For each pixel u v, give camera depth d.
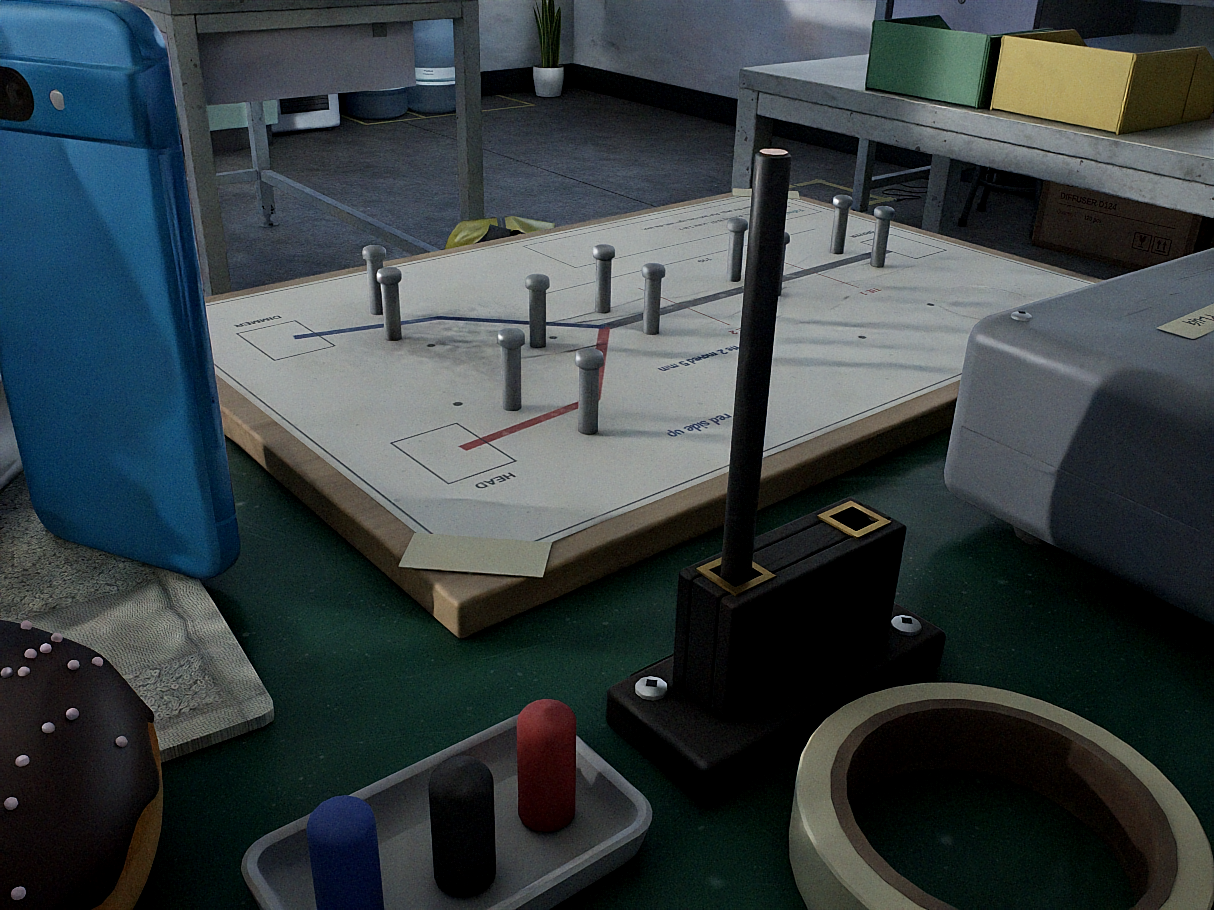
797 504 0.371
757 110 1.621
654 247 0.582
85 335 0.293
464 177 2.424
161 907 0.222
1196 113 1.321
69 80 0.258
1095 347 0.310
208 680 0.279
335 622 0.307
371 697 0.280
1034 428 0.322
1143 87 1.236
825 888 0.215
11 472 0.347
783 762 0.262
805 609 0.259
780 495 0.370
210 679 0.279
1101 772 0.240
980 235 3.481
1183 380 0.291
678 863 0.235
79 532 0.328
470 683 0.286
